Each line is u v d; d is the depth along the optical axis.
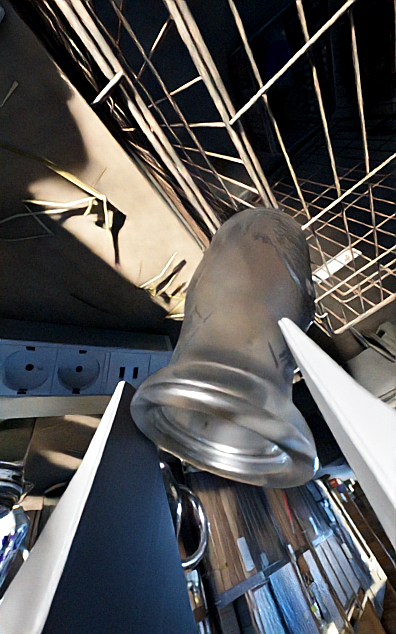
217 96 0.186
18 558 1.362
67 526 0.052
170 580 0.068
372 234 1.358
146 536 0.067
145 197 0.187
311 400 2.848
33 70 0.130
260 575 2.768
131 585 0.057
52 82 0.135
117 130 0.724
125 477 0.068
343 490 9.203
